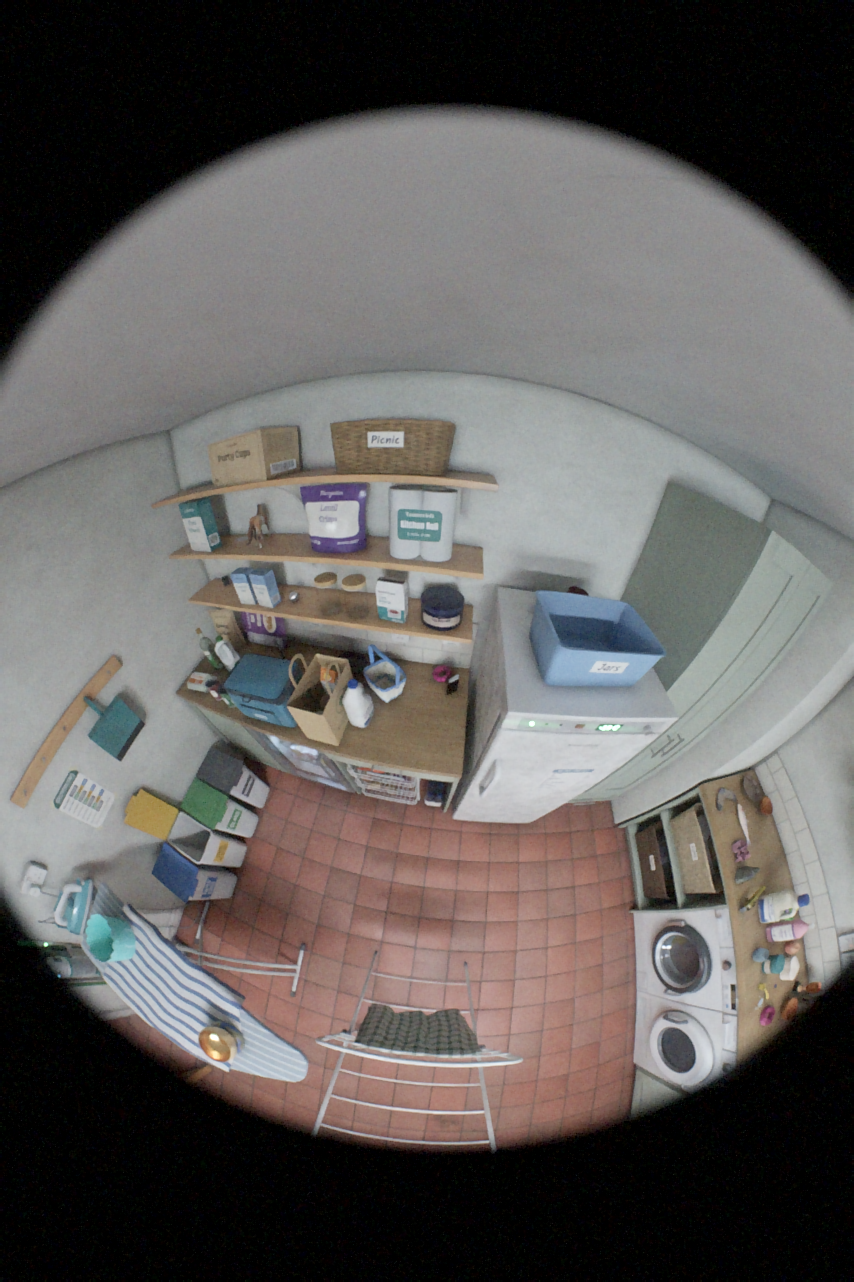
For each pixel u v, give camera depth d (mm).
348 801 1504
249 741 1222
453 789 1138
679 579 670
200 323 117
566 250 75
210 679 996
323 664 1073
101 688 509
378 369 563
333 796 1510
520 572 1027
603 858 1231
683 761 1025
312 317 216
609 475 733
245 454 583
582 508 828
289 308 172
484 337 328
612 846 1290
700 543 567
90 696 447
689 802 1056
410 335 335
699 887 577
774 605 420
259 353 293
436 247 96
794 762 559
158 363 148
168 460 690
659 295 85
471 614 1094
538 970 682
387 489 863
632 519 814
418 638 1298
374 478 634
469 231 71
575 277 111
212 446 557
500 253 99
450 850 1326
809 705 444
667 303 90
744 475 545
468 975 645
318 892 989
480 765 818
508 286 157
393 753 987
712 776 839
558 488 798
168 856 587
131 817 505
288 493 878
